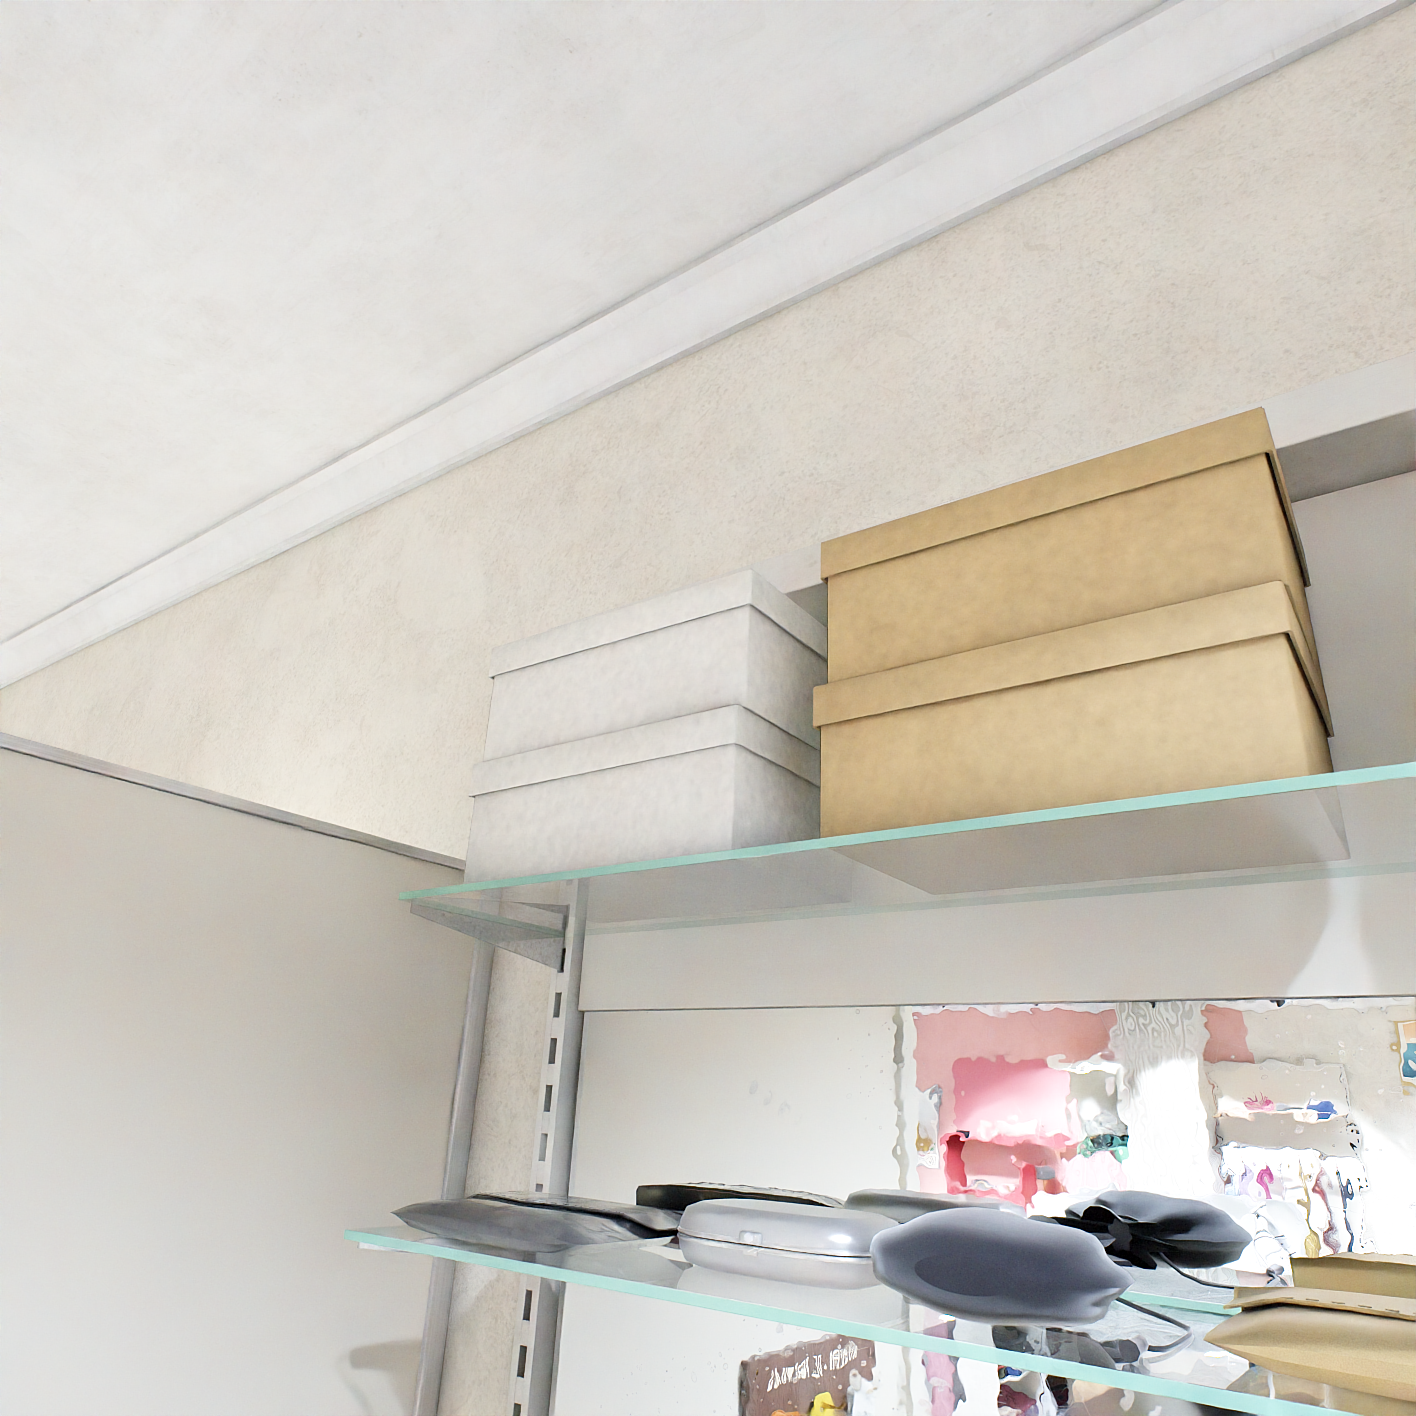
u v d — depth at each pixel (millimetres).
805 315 1316
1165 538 659
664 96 1161
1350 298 892
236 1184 966
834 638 790
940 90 1139
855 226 1265
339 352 1591
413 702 1566
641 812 856
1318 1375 483
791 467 1240
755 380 1333
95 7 1095
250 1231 969
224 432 1800
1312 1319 512
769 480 1255
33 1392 807
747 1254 724
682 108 1174
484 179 1278
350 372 1634
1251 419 647
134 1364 868
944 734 707
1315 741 637
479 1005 1236
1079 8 1048
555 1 1066
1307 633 680
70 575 2344
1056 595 691
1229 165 1010
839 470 1190
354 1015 1102
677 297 1418
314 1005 1066
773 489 1246
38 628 2595
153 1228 900
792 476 1233
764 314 1358
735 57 1114
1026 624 697
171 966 955
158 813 971
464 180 1280
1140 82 1071
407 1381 1072
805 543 1184
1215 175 1016
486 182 1282
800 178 1255
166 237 1390
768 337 1346
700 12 1070
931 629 741
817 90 1146
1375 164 919
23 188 1324
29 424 1805
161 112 1210
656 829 839
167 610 2281
